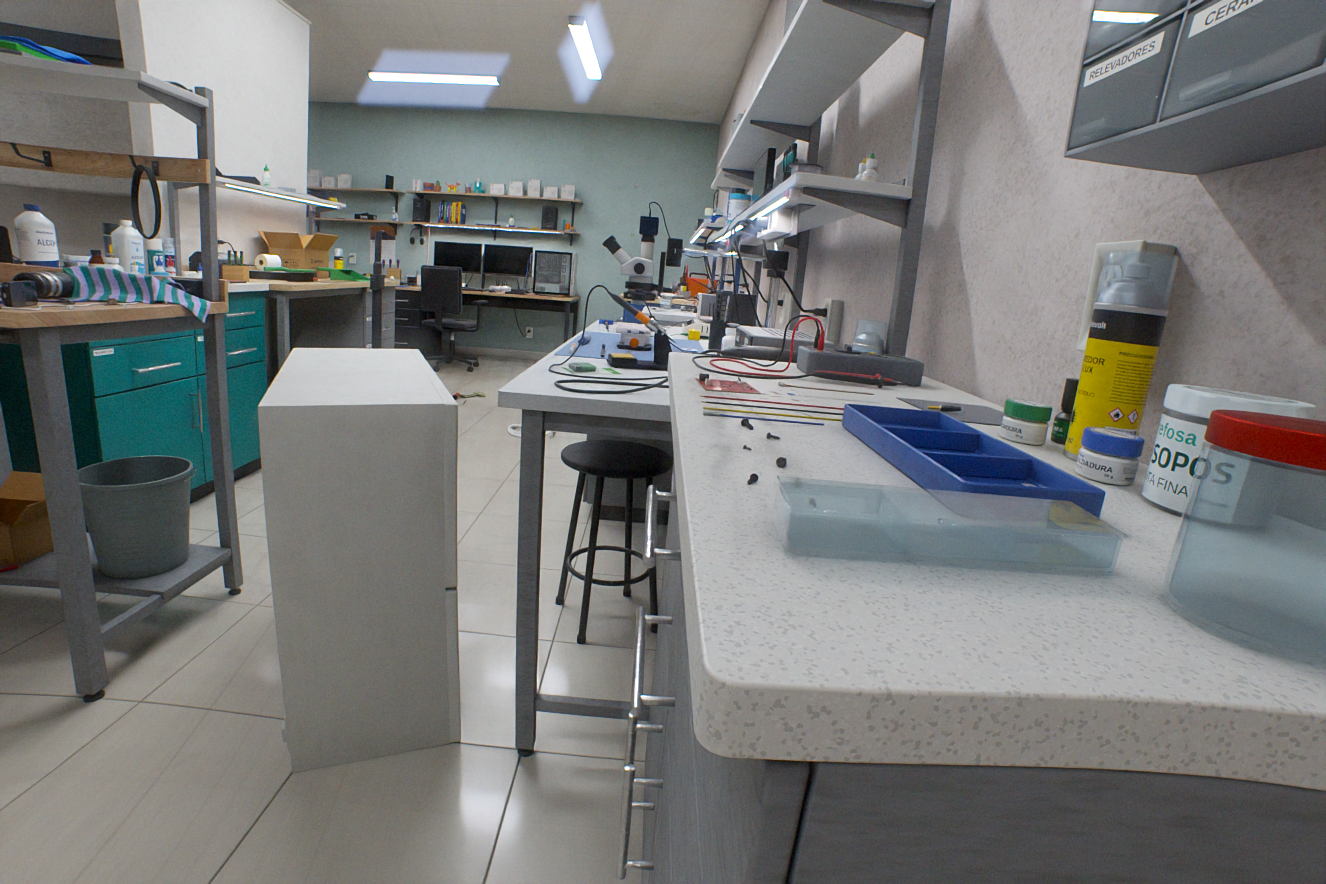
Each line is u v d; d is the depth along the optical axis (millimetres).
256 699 1392
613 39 4350
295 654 1149
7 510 1688
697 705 212
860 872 216
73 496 1228
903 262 1101
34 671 1402
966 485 366
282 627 1127
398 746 1288
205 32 2837
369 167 6709
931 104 1039
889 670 209
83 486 1444
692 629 254
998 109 911
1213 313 520
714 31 4050
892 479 439
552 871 1059
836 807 209
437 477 1196
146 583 1529
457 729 1339
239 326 2581
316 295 3078
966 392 975
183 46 2718
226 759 1210
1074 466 525
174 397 2226
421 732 1304
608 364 1579
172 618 1657
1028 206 822
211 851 1018
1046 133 785
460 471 3179
